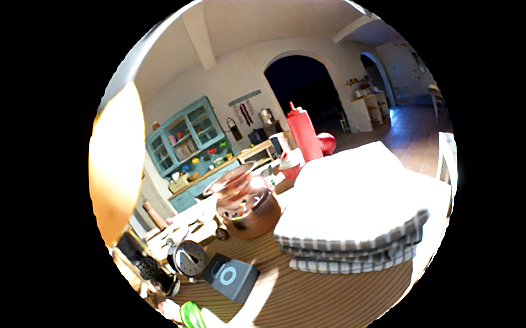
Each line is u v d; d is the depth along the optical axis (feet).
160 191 4.873
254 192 0.601
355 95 8.267
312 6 2.406
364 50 7.505
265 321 0.187
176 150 5.594
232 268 0.391
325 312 0.166
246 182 0.627
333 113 25.602
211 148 6.571
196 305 0.234
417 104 6.991
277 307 0.238
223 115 6.406
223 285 0.315
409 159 3.224
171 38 1.963
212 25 2.672
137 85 2.843
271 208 0.637
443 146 0.318
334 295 0.211
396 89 8.841
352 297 0.172
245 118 6.650
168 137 5.189
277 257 0.454
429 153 2.408
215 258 0.472
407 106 8.441
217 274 0.374
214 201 1.321
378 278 0.175
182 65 4.345
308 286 0.282
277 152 1.722
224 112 6.381
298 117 0.831
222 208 0.578
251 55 5.848
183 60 4.014
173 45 2.497
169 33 1.553
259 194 0.605
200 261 0.504
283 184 1.078
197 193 5.533
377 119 8.372
